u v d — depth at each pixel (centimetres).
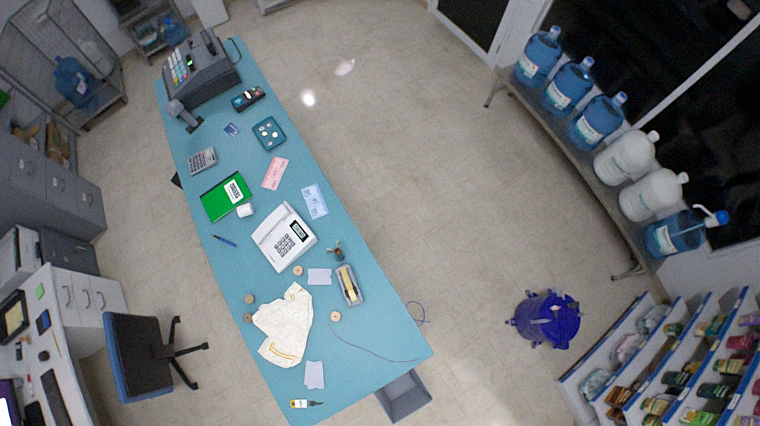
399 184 220.6
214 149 127.9
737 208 112.7
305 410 97.5
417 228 210.9
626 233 165.5
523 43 205.9
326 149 229.6
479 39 246.7
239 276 111.7
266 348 103.2
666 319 148.6
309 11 282.8
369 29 271.7
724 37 81.7
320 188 122.0
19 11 145.2
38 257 142.2
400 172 223.5
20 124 190.7
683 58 108.5
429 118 238.0
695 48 99.2
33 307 121.6
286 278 111.5
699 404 86.2
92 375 176.8
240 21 281.8
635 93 149.2
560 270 200.9
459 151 228.9
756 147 90.0
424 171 223.7
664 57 118.8
